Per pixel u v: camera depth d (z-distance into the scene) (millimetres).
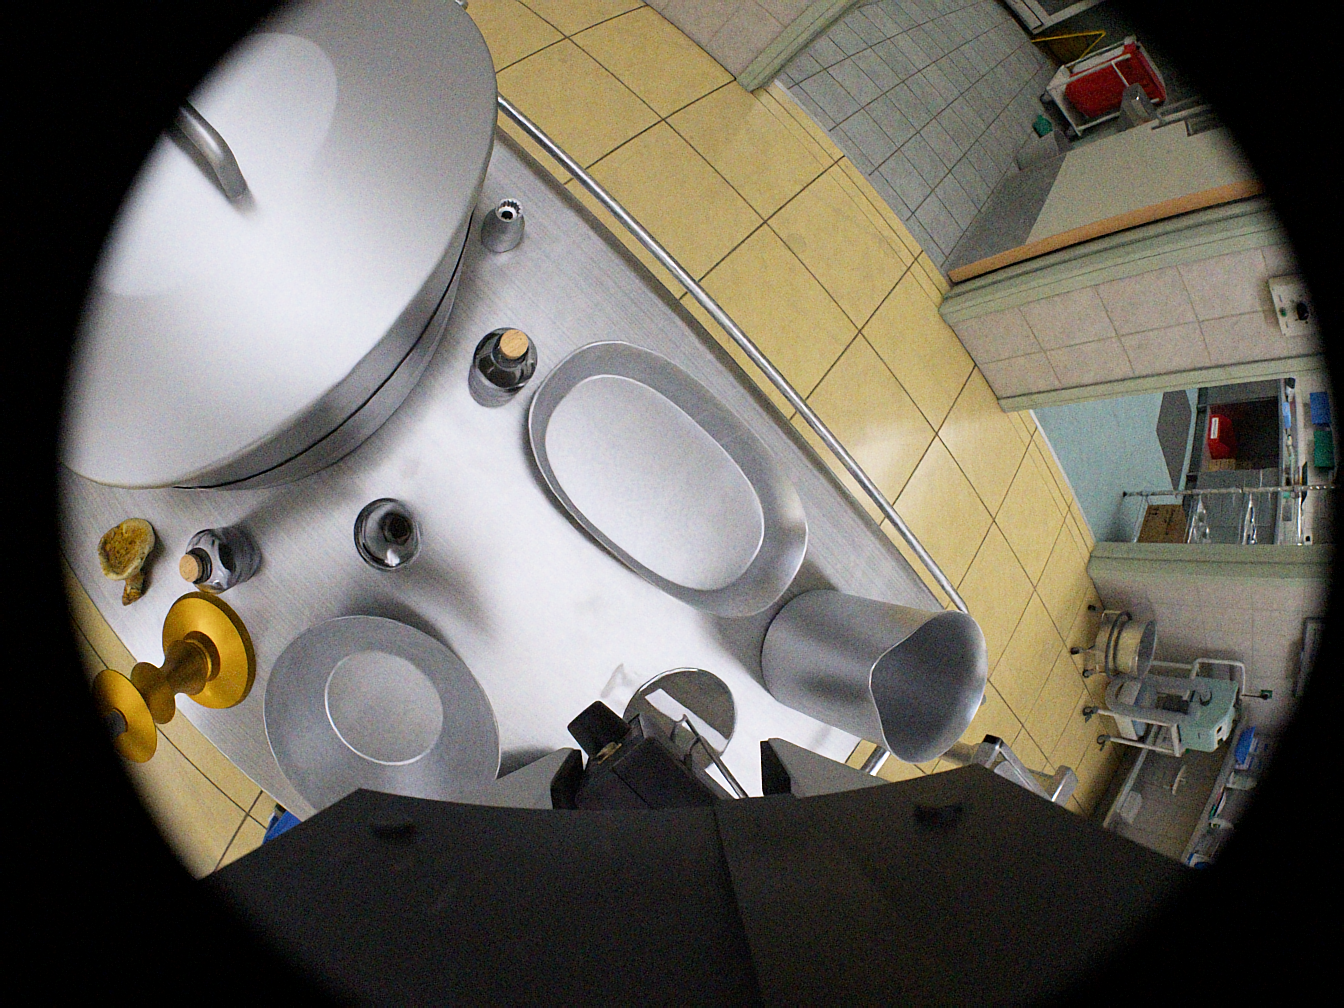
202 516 296
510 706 391
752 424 480
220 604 295
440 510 377
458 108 209
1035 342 1624
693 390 426
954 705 399
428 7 197
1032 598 2025
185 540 288
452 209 212
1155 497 2692
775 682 459
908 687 451
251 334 172
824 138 1658
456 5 205
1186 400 3114
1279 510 2103
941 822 53
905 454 1722
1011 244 1607
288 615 325
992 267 1688
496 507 394
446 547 378
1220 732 1609
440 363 378
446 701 362
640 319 442
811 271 1599
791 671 436
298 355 184
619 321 435
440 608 374
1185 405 3091
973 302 1677
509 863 50
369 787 320
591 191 379
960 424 1842
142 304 142
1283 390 2563
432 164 205
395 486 364
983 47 2262
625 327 437
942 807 54
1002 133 2174
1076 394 1632
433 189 207
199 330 159
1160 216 1068
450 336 381
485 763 337
